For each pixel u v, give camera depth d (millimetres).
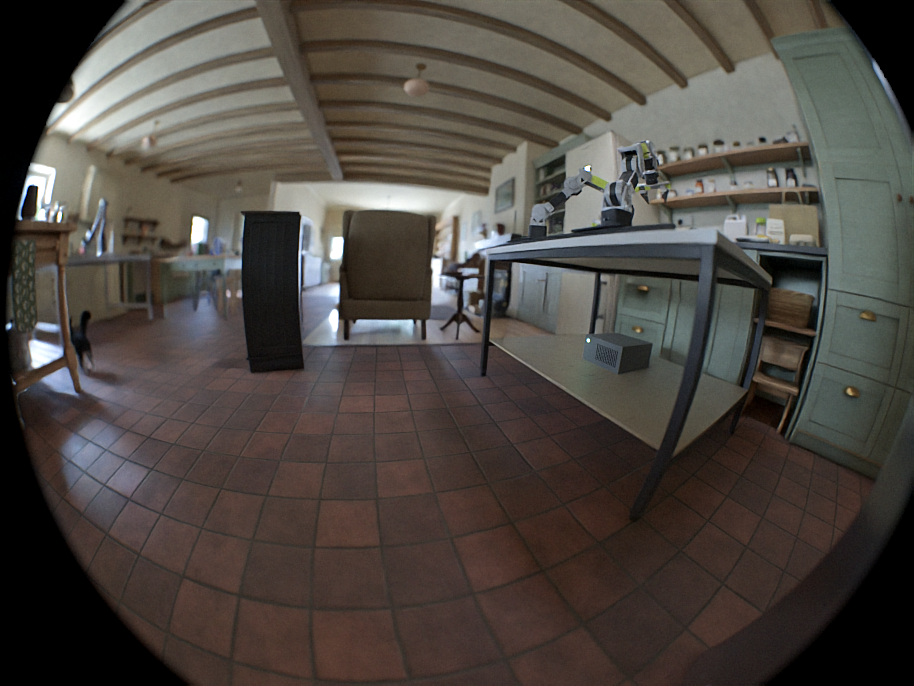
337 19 975
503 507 580
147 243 2257
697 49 848
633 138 2021
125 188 1309
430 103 2441
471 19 1114
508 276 3941
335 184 6258
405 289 2098
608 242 633
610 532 461
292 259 1207
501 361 1809
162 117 986
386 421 957
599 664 132
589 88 1872
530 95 2186
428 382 1376
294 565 295
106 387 388
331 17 934
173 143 1579
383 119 2738
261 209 5255
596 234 688
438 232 10342
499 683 125
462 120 2706
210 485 384
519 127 2924
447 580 354
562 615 261
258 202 5178
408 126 2949
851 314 312
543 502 595
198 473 396
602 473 698
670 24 747
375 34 1250
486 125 2807
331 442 762
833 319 406
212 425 624
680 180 1642
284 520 401
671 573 289
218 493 376
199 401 722
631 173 714
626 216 671
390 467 700
